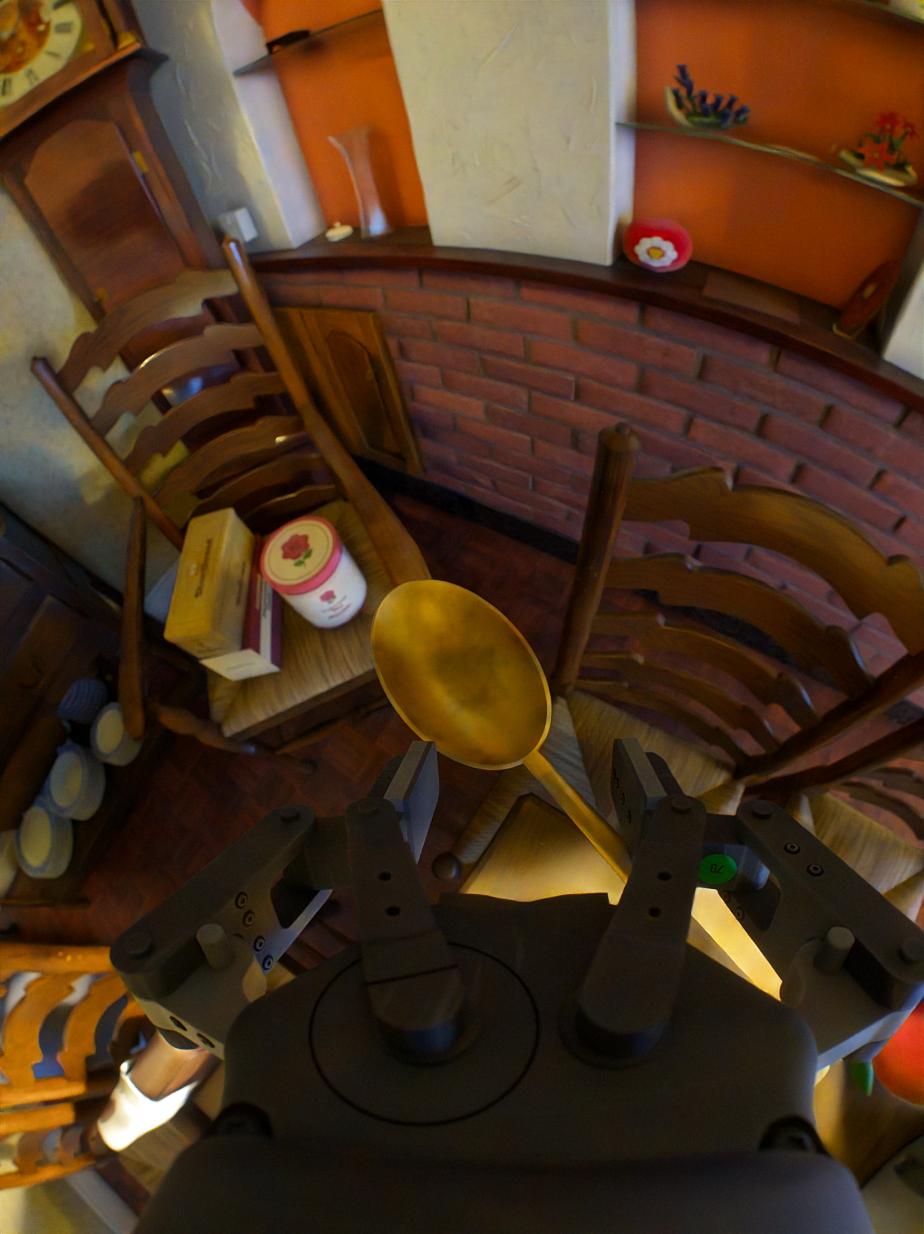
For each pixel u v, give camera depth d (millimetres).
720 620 1150
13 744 703
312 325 1017
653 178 504
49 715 785
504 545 1435
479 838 645
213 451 808
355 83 523
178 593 685
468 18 309
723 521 352
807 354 474
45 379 518
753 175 415
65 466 954
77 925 962
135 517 736
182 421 733
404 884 68
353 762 1172
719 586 410
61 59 229
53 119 317
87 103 332
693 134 409
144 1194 428
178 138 633
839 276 459
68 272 589
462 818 1069
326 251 795
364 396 1183
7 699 666
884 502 589
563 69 344
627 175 498
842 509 663
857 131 267
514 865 362
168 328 799
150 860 1074
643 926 55
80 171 431
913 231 324
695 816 87
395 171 691
